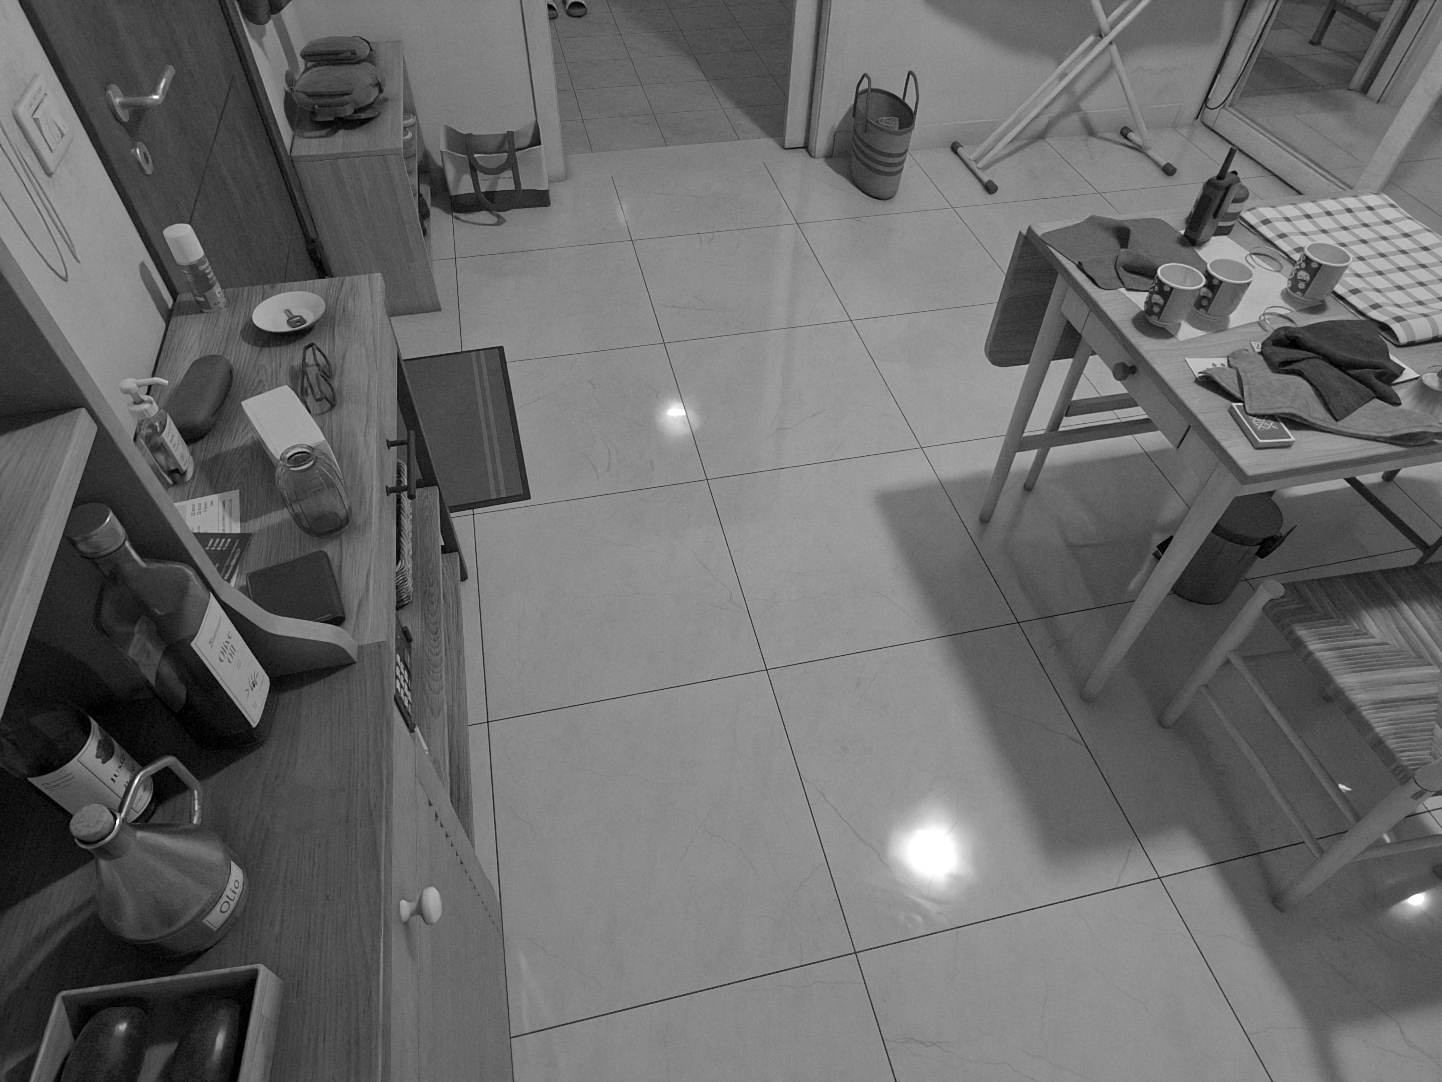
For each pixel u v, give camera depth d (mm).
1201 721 1874
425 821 1009
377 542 1121
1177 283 1516
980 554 2166
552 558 2126
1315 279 1532
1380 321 1519
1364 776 1799
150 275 1373
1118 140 3667
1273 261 1670
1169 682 1936
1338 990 1532
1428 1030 1494
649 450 2380
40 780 675
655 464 2346
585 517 2216
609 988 1507
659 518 2219
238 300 1426
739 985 1515
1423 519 2278
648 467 2338
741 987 1513
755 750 1806
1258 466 1299
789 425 2460
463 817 1587
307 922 725
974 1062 1447
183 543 723
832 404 2523
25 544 528
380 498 1213
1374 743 1356
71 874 746
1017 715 1873
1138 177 3459
